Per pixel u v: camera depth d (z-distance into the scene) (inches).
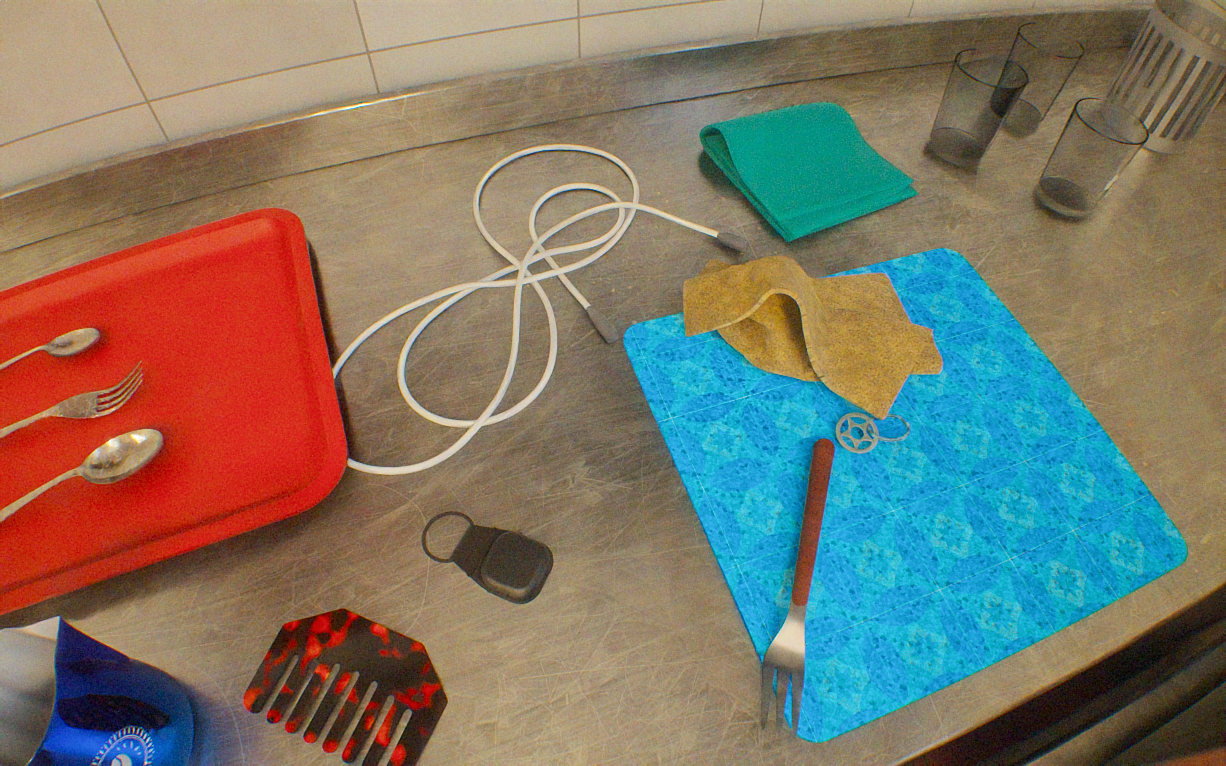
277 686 14.59
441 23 22.86
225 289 21.27
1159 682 25.32
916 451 18.46
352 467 17.71
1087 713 39.64
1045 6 30.87
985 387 19.80
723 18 26.38
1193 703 24.69
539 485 17.74
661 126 27.10
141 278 21.35
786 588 16.15
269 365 19.57
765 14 26.82
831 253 23.14
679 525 17.21
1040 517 17.37
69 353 19.43
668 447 18.40
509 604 15.92
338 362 19.57
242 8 20.02
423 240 22.92
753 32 27.34
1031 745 38.62
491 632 15.53
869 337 19.67
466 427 18.59
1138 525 17.26
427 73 24.17
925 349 19.92
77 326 20.25
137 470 16.81
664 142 26.48
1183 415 19.66
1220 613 39.83
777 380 19.71
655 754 14.14
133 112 21.17
